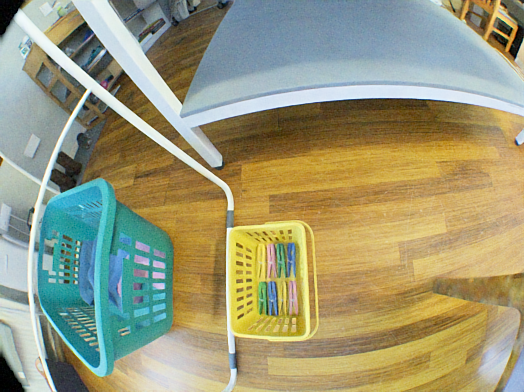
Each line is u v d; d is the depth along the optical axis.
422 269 0.346
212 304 0.407
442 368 0.230
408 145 0.458
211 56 0.399
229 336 0.359
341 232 0.417
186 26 1.301
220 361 0.349
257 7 0.528
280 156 0.515
